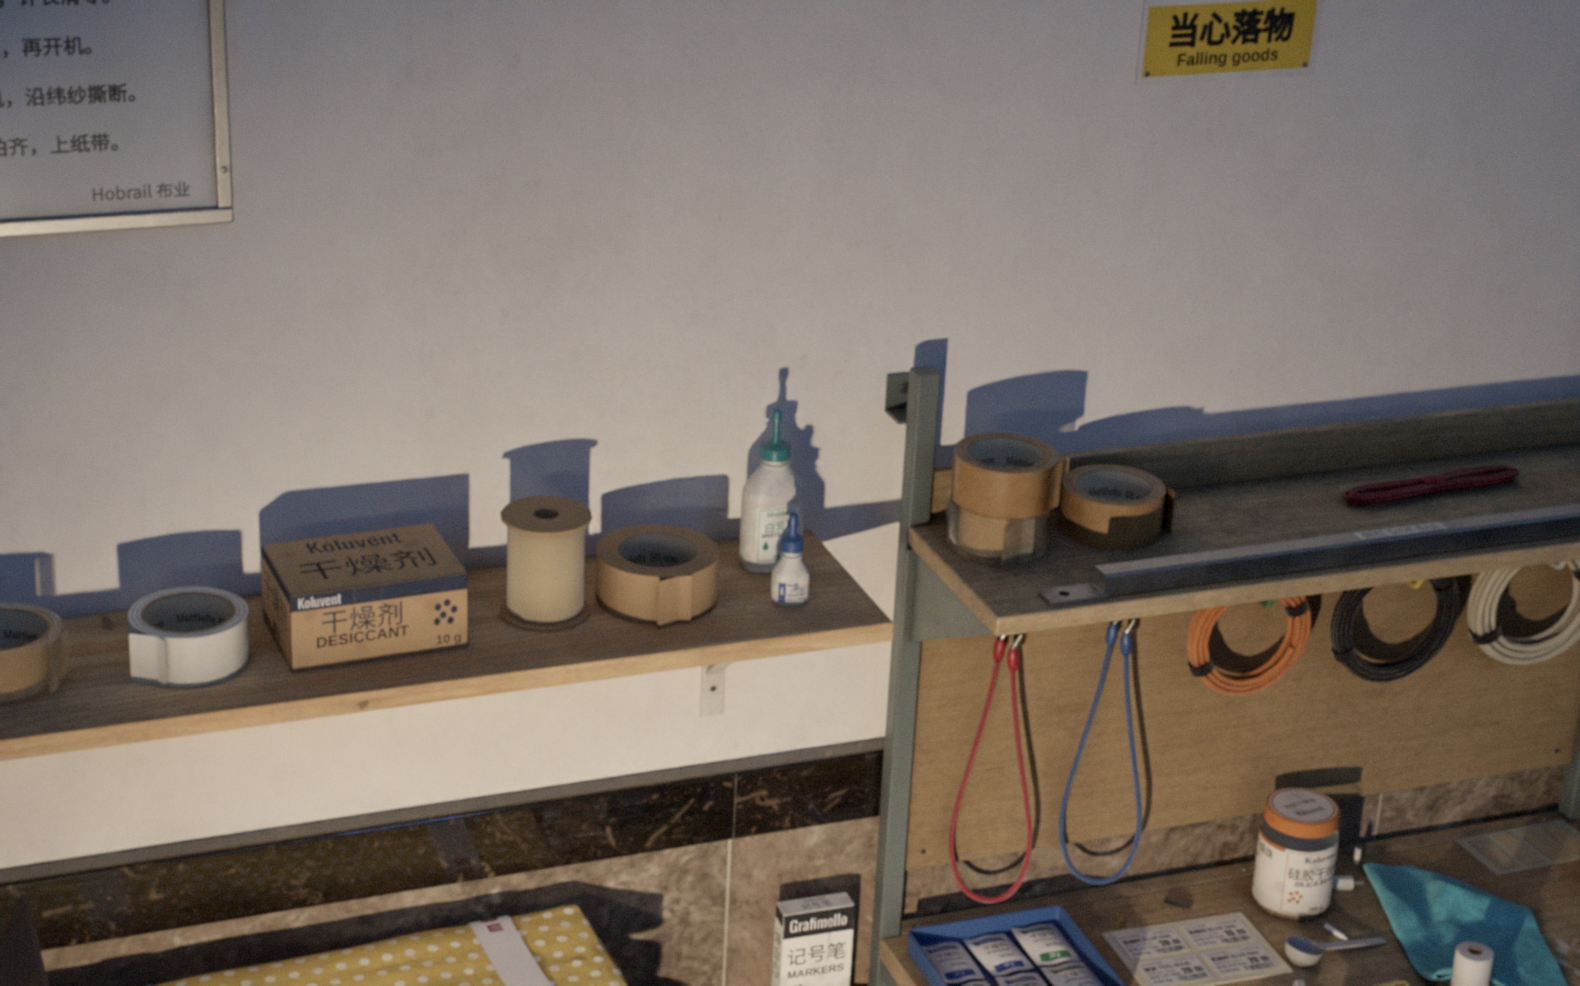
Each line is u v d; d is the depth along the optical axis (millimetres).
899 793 2890
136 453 2503
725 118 2585
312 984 2630
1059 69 2694
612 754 2815
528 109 2511
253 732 2656
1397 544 2741
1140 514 2726
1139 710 2980
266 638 2516
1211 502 2856
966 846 2966
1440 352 3001
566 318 2605
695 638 2558
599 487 2689
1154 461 2859
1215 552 2683
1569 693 3201
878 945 2962
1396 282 2943
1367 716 3102
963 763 2921
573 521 2541
